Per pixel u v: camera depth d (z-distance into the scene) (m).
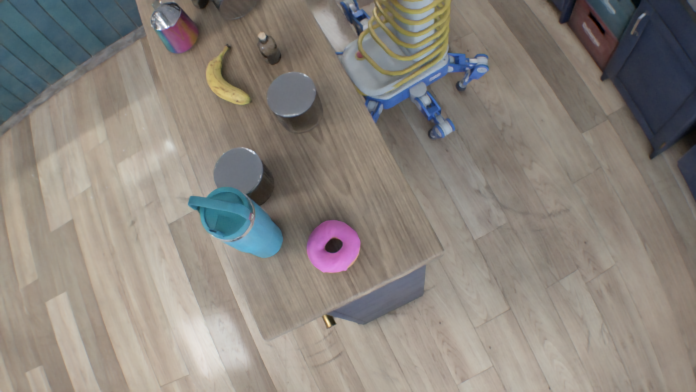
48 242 2.329
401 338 1.994
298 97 1.048
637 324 1.857
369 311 1.633
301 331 2.054
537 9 2.291
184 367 2.077
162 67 1.232
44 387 2.130
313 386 1.989
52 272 2.282
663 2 1.395
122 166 2.370
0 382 2.168
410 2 1.632
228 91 1.142
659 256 1.913
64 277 2.265
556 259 1.985
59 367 2.148
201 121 1.173
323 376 1.995
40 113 2.553
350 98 1.135
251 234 0.878
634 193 2.001
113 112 2.463
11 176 2.478
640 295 1.886
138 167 2.355
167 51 1.243
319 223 1.070
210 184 1.127
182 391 2.049
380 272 1.027
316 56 1.175
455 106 2.215
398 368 1.964
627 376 1.805
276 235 1.018
